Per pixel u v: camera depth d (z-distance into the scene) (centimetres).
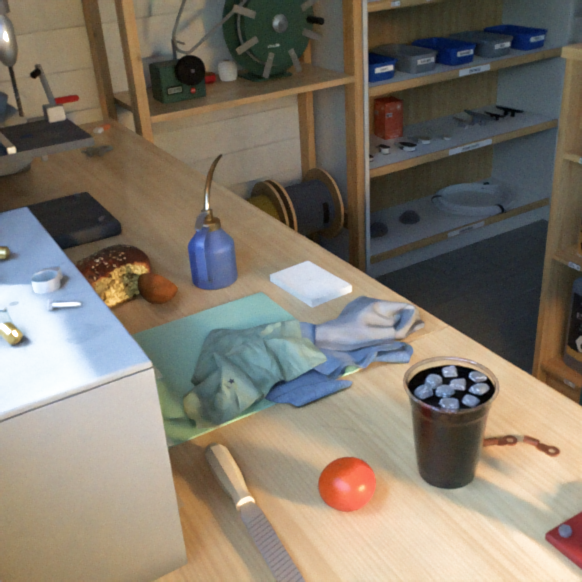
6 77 247.7
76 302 70.2
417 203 358.1
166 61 251.2
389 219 342.9
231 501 80.1
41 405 57.9
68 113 262.6
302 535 75.2
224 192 164.4
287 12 257.7
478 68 300.3
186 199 162.0
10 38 131.4
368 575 70.3
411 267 324.9
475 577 69.4
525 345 265.2
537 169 355.9
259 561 72.6
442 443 76.0
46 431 59.0
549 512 75.9
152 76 249.7
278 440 88.5
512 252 331.9
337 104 293.5
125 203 162.1
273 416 92.7
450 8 330.2
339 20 276.2
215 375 96.7
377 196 349.2
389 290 119.8
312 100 304.2
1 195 171.6
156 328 112.9
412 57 288.3
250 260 132.8
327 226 305.9
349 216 299.3
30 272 78.0
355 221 296.5
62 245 141.1
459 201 357.1
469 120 343.4
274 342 101.2
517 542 72.7
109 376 60.2
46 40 249.8
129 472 64.8
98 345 64.2
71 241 141.7
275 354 100.3
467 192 366.8
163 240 143.1
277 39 259.6
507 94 358.7
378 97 328.1
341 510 75.9
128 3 218.0
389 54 296.6
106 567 67.5
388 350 102.5
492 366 99.3
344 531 75.3
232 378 92.8
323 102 301.9
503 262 323.8
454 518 76.0
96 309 69.9
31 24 245.5
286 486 81.6
